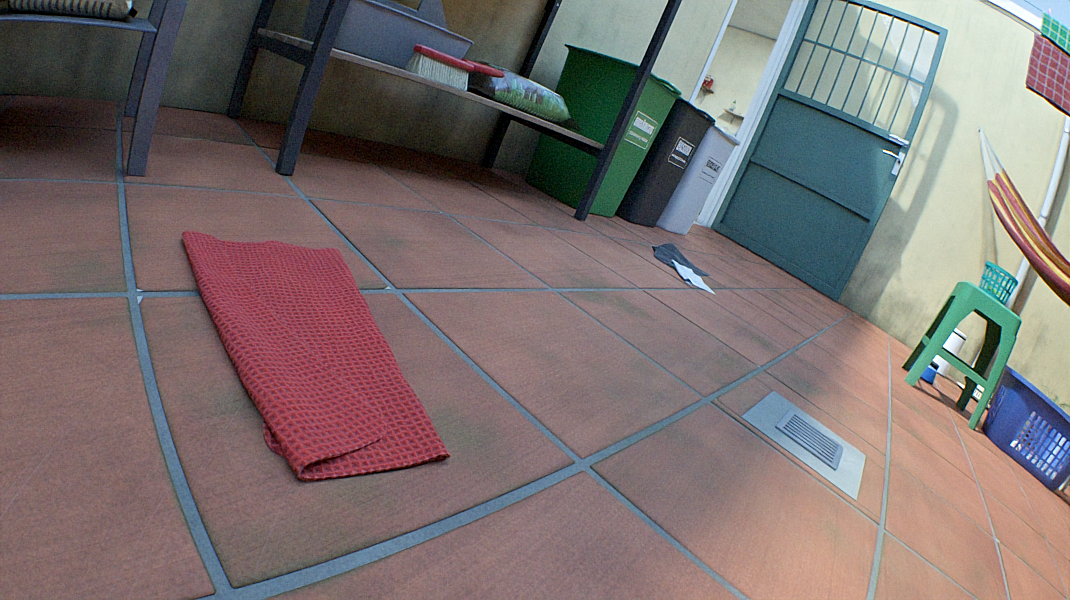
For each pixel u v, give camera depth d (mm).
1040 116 1953
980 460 994
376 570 246
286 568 220
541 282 827
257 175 749
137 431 240
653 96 1559
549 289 811
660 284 1162
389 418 363
